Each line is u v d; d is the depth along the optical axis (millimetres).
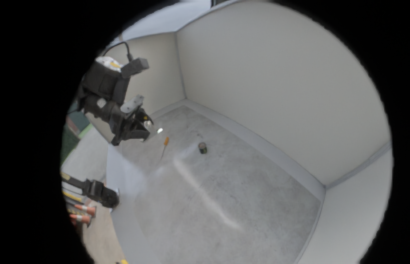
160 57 501
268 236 317
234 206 393
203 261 255
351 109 165
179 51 548
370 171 146
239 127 700
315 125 337
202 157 531
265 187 445
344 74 114
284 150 569
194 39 383
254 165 515
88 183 171
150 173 456
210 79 611
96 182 213
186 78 786
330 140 309
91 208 680
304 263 198
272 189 439
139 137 158
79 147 1713
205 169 490
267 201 406
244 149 576
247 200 409
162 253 248
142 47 312
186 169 484
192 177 461
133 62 64
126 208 326
